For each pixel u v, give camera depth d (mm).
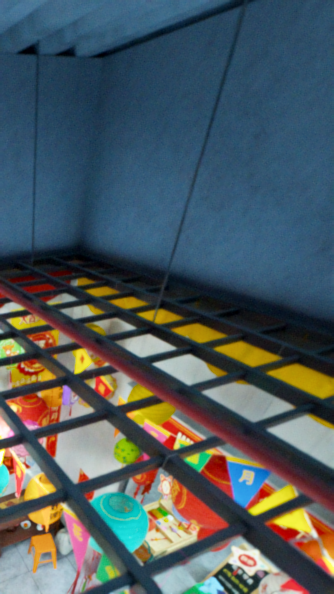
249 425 918
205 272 1775
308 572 600
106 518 1109
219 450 1710
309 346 1454
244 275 1605
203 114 1555
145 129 1838
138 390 1582
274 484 1505
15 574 4343
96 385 1588
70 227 2500
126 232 2173
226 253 1649
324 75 1171
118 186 2120
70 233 2529
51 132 2081
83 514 721
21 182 2193
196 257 1795
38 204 2316
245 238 1553
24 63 1835
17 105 1937
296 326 1444
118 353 1314
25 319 2852
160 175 1840
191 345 1330
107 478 807
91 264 2445
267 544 657
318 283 1360
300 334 1439
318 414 1004
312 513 1390
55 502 778
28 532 4551
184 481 810
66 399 2262
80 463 3751
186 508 1435
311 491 579
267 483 1529
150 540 3749
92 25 1484
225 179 1554
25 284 2109
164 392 820
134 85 1818
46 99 1969
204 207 1678
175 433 1948
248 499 1023
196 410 752
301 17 1179
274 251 1465
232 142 1484
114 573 770
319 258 1334
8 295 1470
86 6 1266
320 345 1417
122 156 2025
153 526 3721
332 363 1166
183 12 1359
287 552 627
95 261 2457
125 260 2253
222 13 1377
